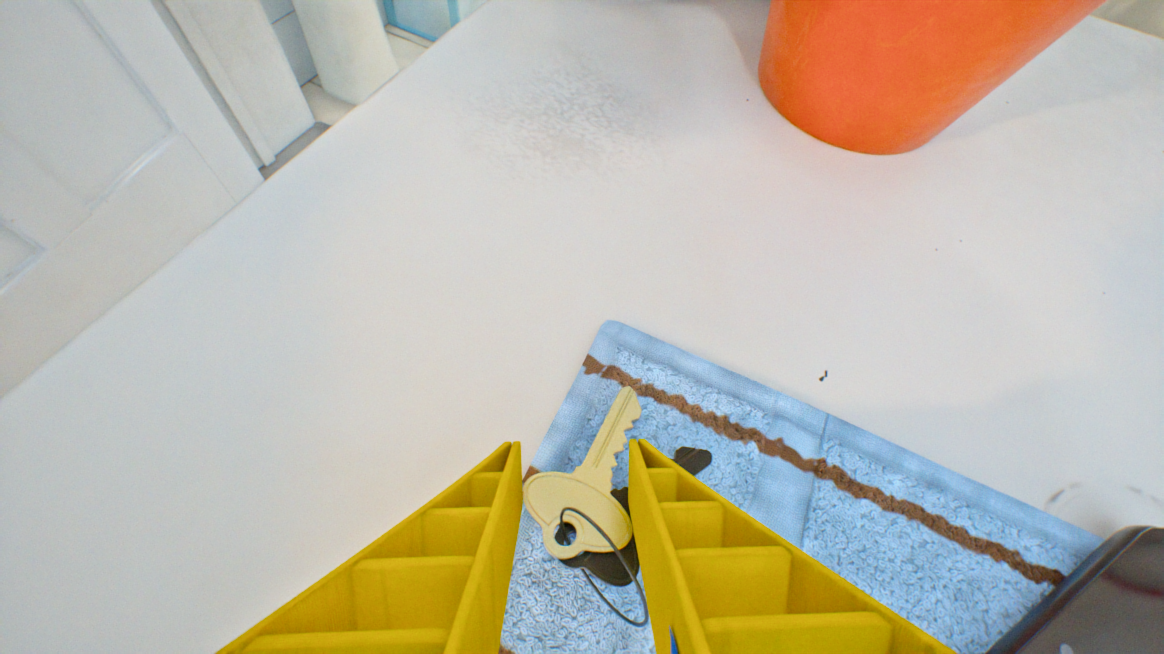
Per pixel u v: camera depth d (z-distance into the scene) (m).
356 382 0.142
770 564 0.075
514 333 0.156
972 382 0.167
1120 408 0.169
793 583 0.075
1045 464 0.155
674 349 0.155
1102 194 0.229
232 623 0.111
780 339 0.167
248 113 1.189
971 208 0.213
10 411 0.128
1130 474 0.157
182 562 0.115
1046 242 0.208
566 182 0.192
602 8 0.260
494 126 0.204
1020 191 0.223
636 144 0.209
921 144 0.223
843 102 0.202
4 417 0.127
